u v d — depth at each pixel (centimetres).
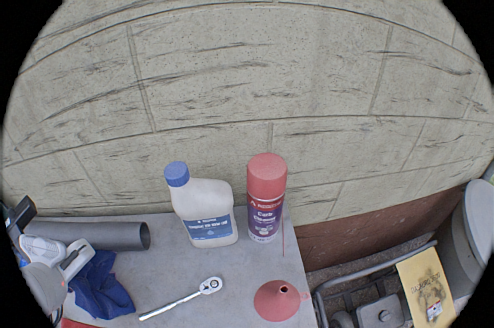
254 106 37.0
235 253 47.1
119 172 42.9
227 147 42.7
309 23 27.1
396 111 41.0
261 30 27.5
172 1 22.2
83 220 50.5
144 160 41.7
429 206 85.9
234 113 37.4
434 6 22.0
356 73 33.9
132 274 42.0
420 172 60.7
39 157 34.7
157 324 34.8
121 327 32.7
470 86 35.8
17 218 18.9
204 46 28.2
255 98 35.9
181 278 42.6
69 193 44.9
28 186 39.9
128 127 35.6
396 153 51.3
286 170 35.0
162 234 49.7
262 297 37.4
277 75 33.2
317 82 34.8
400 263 68.9
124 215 54.3
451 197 87.5
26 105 25.2
